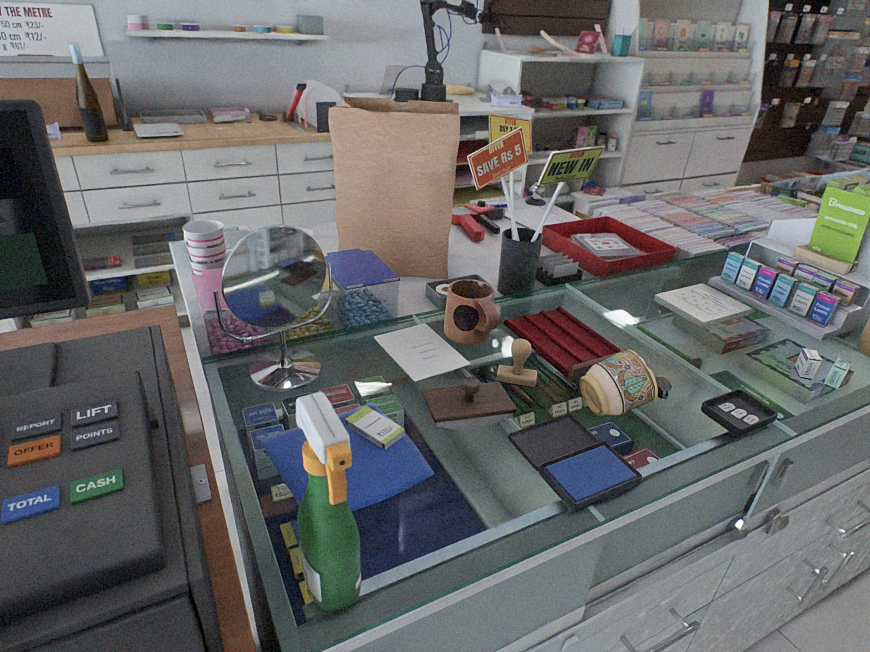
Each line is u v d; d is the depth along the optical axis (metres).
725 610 1.094
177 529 0.467
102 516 0.442
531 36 3.248
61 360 0.663
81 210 2.158
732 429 0.798
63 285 0.554
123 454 0.492
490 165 0.990
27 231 0.531
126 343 0.701
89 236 2.668
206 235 0.998
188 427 0.727
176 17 2.433
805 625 1.495
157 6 2.385
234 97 2.688
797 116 4.695
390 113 1.076
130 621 0.412
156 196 2.256
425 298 1.179
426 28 2.589
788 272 1.148
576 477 0.694
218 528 0.595
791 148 4.868
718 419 0.816
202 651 0.465
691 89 3.643
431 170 1.132
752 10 3.788
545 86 3.441
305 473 0.693
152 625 0.424
